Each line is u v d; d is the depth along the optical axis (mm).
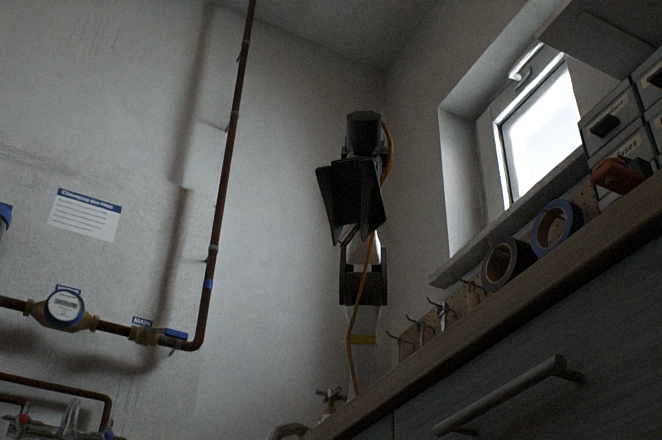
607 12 1215
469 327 640
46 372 1411
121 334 1462
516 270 1323
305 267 1880
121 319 1544
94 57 1929
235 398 1589
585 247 531
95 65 1915
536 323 576
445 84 2038
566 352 535
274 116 2133
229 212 1860
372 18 2332
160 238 1699
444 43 2127
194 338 1535
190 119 1970
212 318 1670
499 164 1842
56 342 1452
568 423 511
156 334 1484
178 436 1466
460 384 649
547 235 1320
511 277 1325
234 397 1589
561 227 1343
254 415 1588
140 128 1872
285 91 2216
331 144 2184
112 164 1748
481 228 1844
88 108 1828
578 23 1235
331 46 2430
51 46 1880
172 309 1614
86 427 1391
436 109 2044
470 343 634
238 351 1655
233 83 2127
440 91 2054
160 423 1463
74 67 1878
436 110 2042
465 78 1952
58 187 1645
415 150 2093
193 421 1516
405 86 2307
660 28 1238
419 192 1987
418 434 689
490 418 595
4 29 1838
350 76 2410
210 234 1773
